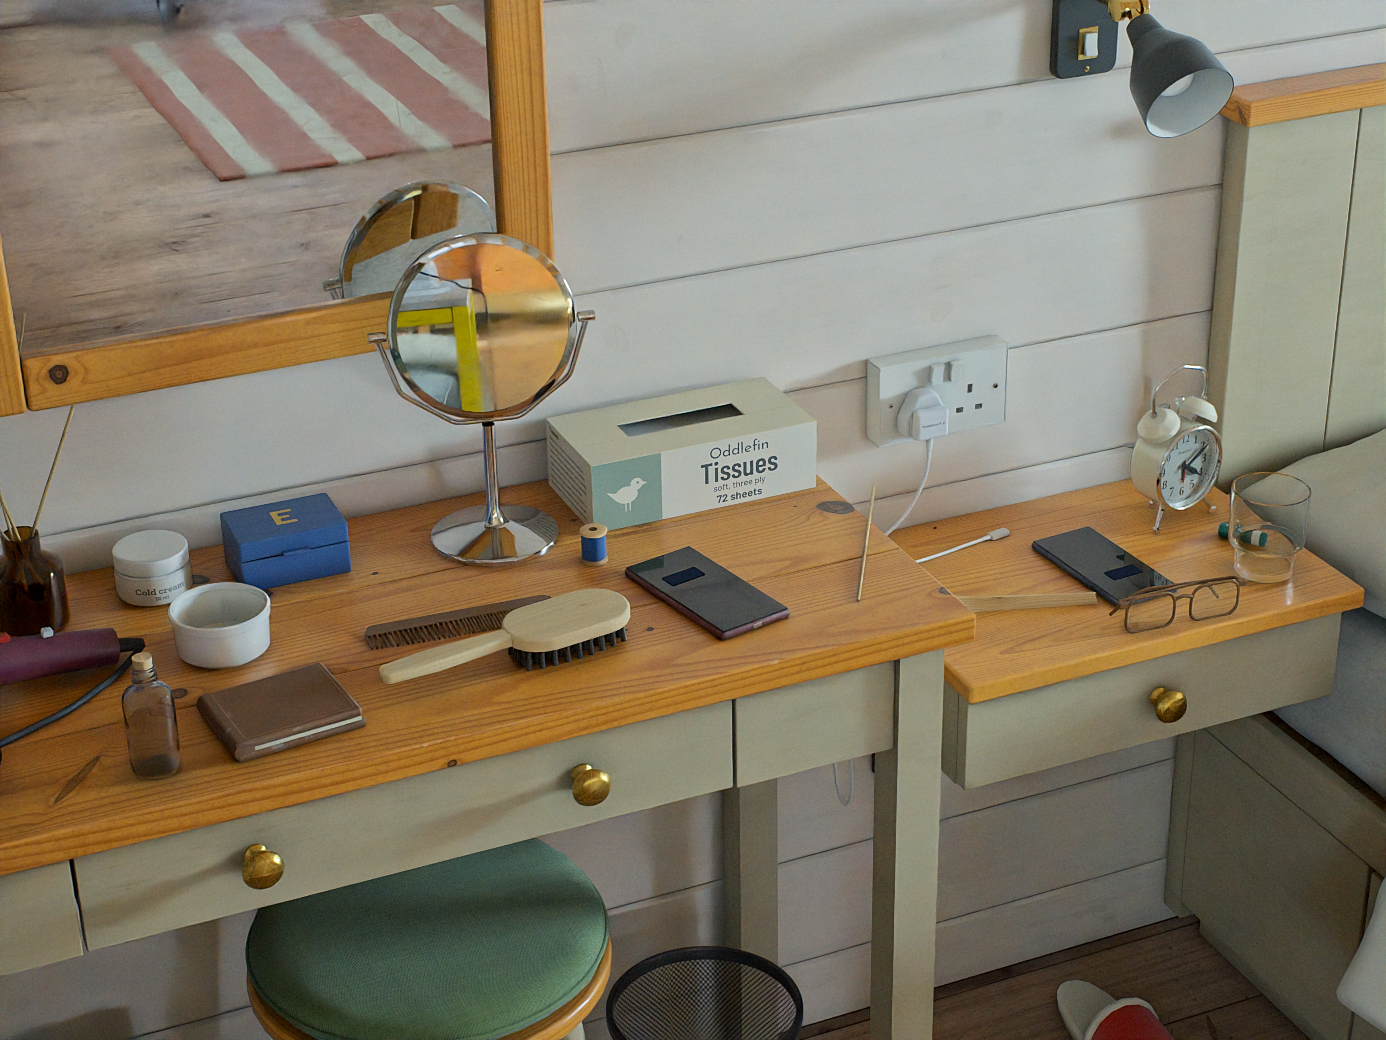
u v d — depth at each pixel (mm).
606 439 2304
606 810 2097
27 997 2400
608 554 2247
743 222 2369
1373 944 2383
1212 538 2559
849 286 2449
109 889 1931
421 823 2025
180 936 2443
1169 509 2621
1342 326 2677
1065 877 2909
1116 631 2387
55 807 1887
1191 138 2543
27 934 1918
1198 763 2845
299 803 1934
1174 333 2640
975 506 2626
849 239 2426
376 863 2023
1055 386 2604
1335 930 2654
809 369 2469
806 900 2758
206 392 2218
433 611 2156
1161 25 2322
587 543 2217
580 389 2372
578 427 2329
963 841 2819
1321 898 2666
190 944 2451
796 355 2456
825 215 2403
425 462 2342
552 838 2580
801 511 2319
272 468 2274
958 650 2359
